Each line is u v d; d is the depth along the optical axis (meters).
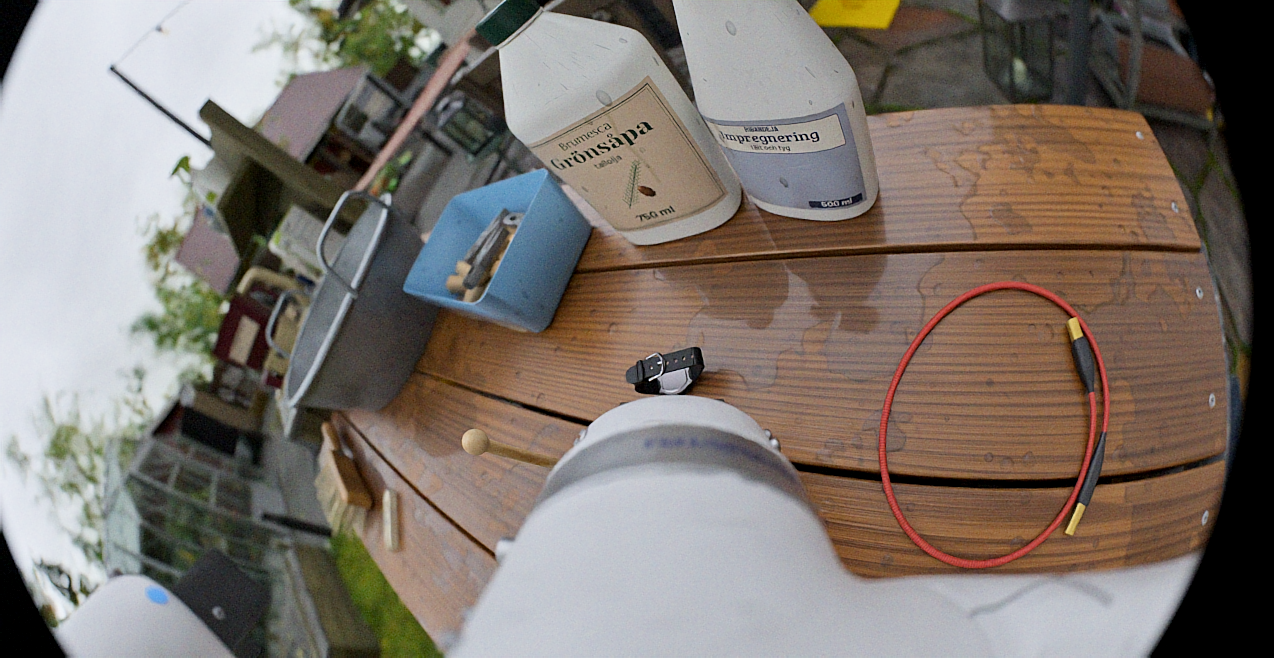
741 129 0.190
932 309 0.161
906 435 0.146
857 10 1.319
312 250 0.694
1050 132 0.127
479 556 0.268
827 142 0.167
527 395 0.319
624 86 0.186
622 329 0.289
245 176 0.581
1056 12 0.549
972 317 0.144
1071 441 0.084
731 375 0.221
